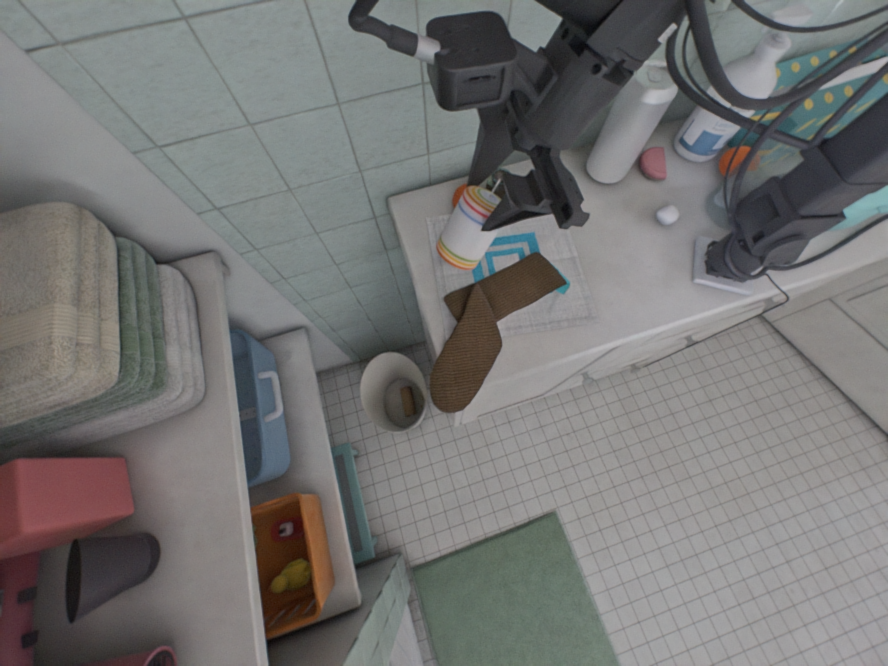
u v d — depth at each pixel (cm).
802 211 35.7
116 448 47.9
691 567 109.5
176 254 57.9
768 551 110.6
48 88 33.8
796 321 126.7
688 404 126.6
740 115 34.4
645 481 118.2
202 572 42.7
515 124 25.3
